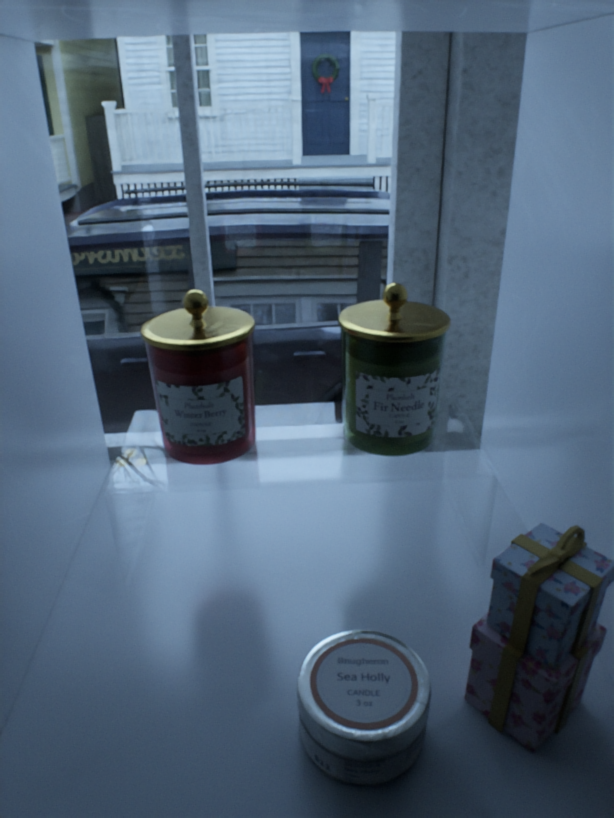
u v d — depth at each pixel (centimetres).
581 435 38.2
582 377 37.7
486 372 69.1
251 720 33.5
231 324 39.7
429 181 62.8
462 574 43.6
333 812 28.9
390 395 39.5
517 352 48.2
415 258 66.4
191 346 36.8
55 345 44.2
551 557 29.0
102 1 26.4
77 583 43.3
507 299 49.8
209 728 33.1
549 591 27.5
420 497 52.0
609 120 32.8
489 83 55.4
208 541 47.4
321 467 56.5
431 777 30.4
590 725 32.6
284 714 33.8
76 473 47.5
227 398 39.4
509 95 56.0
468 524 48.7
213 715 33.8
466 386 69.8
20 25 32.6
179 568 44.7
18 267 38.1
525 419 47.1
